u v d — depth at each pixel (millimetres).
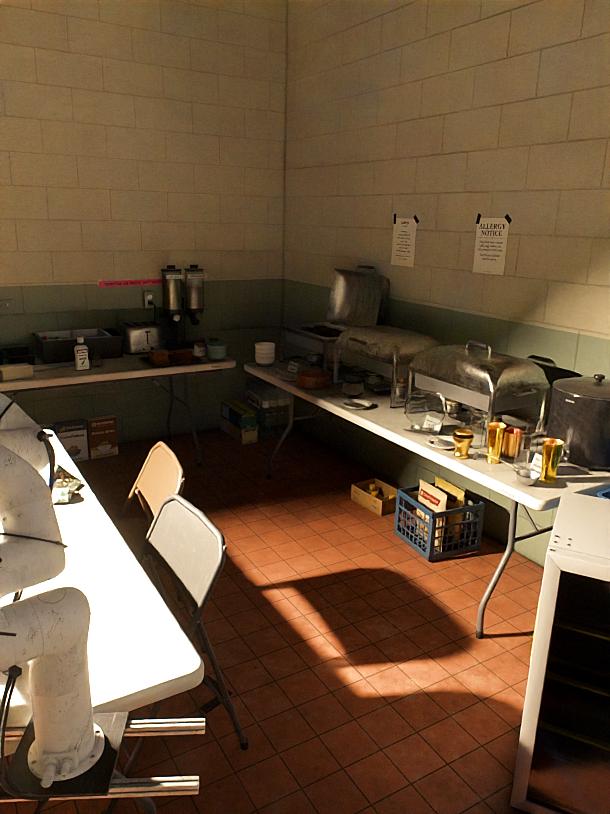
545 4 2851
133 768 2008
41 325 4348
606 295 2770
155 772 1996
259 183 4890
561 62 2818
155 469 2587
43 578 1028
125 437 4856
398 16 3670
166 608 1578
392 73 3773
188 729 1196
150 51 4263
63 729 1053
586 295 2853
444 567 3224
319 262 4708
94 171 4273
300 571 3153
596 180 2744
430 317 3749
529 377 2805
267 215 4991
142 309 4674
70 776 1064
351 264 4364
